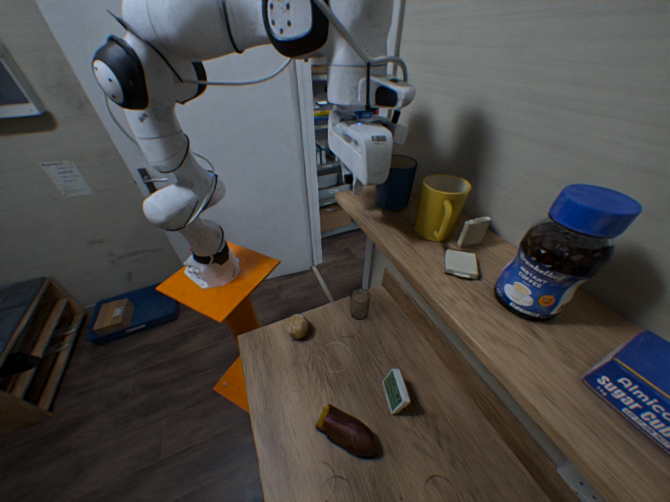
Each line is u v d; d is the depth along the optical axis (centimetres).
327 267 233.1
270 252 203.7
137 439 133.3
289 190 174.7
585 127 32.3
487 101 42.9
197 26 40.2
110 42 44.7
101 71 45.3
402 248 45.0
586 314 34.0
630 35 26.9
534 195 40.2
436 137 55.3
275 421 63.6
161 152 63.2
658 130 27.0
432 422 63.1
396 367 73.8
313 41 32.4
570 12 30.6
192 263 92.5
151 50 45.6
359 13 29.3
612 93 29.3
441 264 41.7
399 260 42.6
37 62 114.0
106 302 193.3
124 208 164.2
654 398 22.0
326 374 72.4
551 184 37.6
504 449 58.8
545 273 28.5
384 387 68.5
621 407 24.4
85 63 107.9
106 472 123.0
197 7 39.1
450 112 50.3
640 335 26.2
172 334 181.1
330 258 242.4
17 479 121.0
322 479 55.1
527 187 40.8
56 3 95.7
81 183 147.0
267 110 140.2
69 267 172.1
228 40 43.7
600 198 24.9
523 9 34.8
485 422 63.0
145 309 197.8
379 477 55.2
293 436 61.1
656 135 27.2
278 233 194.4
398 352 77.3
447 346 70.4
